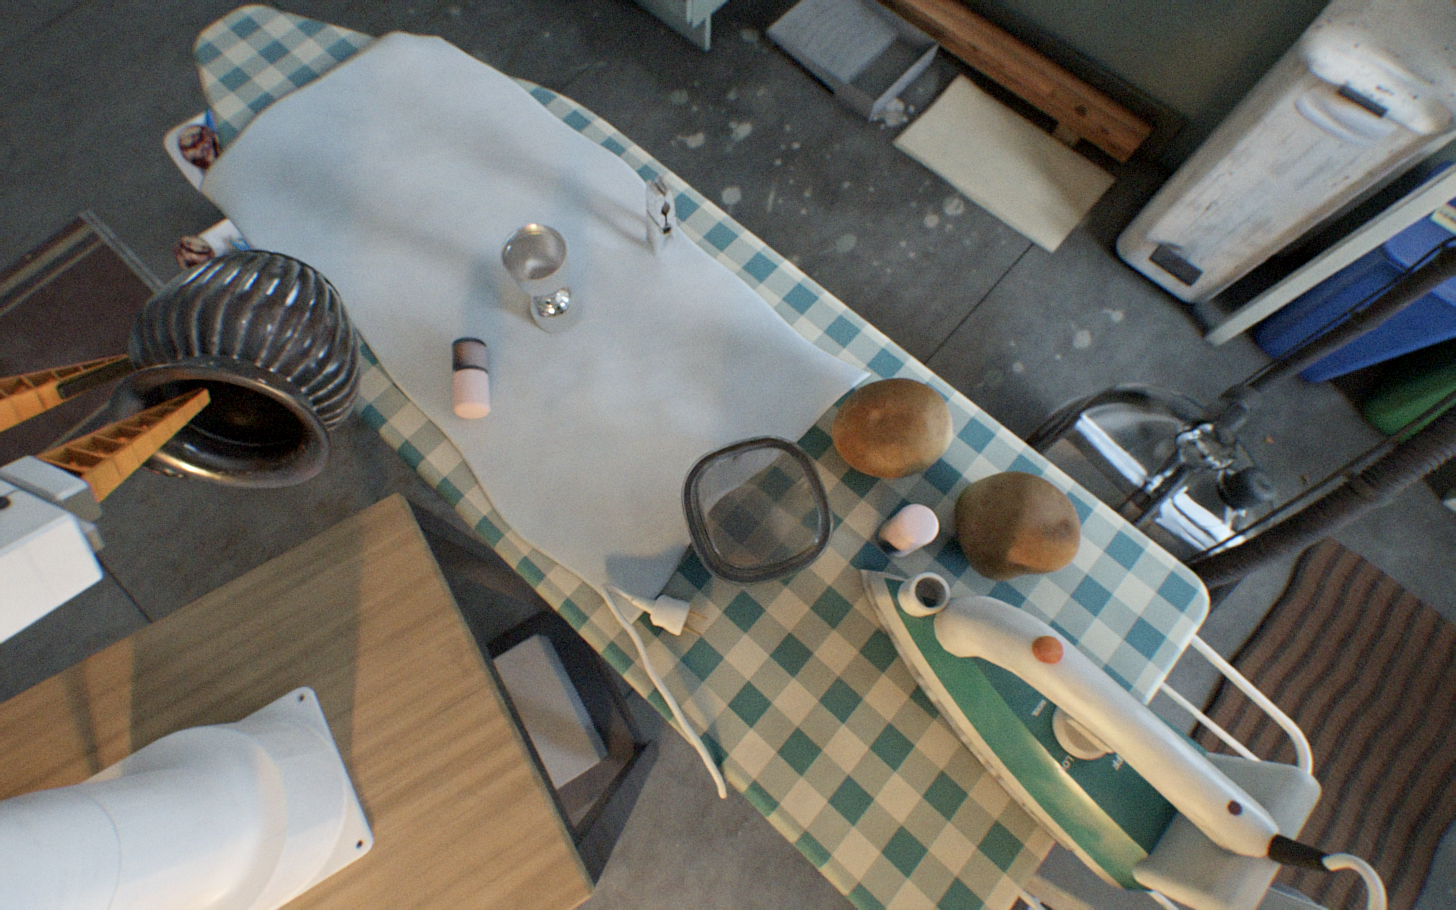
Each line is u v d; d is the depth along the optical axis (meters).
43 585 0.221
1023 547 0.487
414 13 1.886
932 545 0.554
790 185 1.721
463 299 0.619
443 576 0.547
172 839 0.352
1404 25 1.103
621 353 0.603
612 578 0.543
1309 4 1.328
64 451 0.255
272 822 0.414
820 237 1.675
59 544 0.220
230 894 0.402
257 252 0.331
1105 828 0.435
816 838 0.489
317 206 0.648
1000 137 1.763
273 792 0.419
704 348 0.606
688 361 0.602
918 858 0.486
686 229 0.644
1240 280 1.645
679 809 1.289
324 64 0.702
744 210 1.697
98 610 1.393
